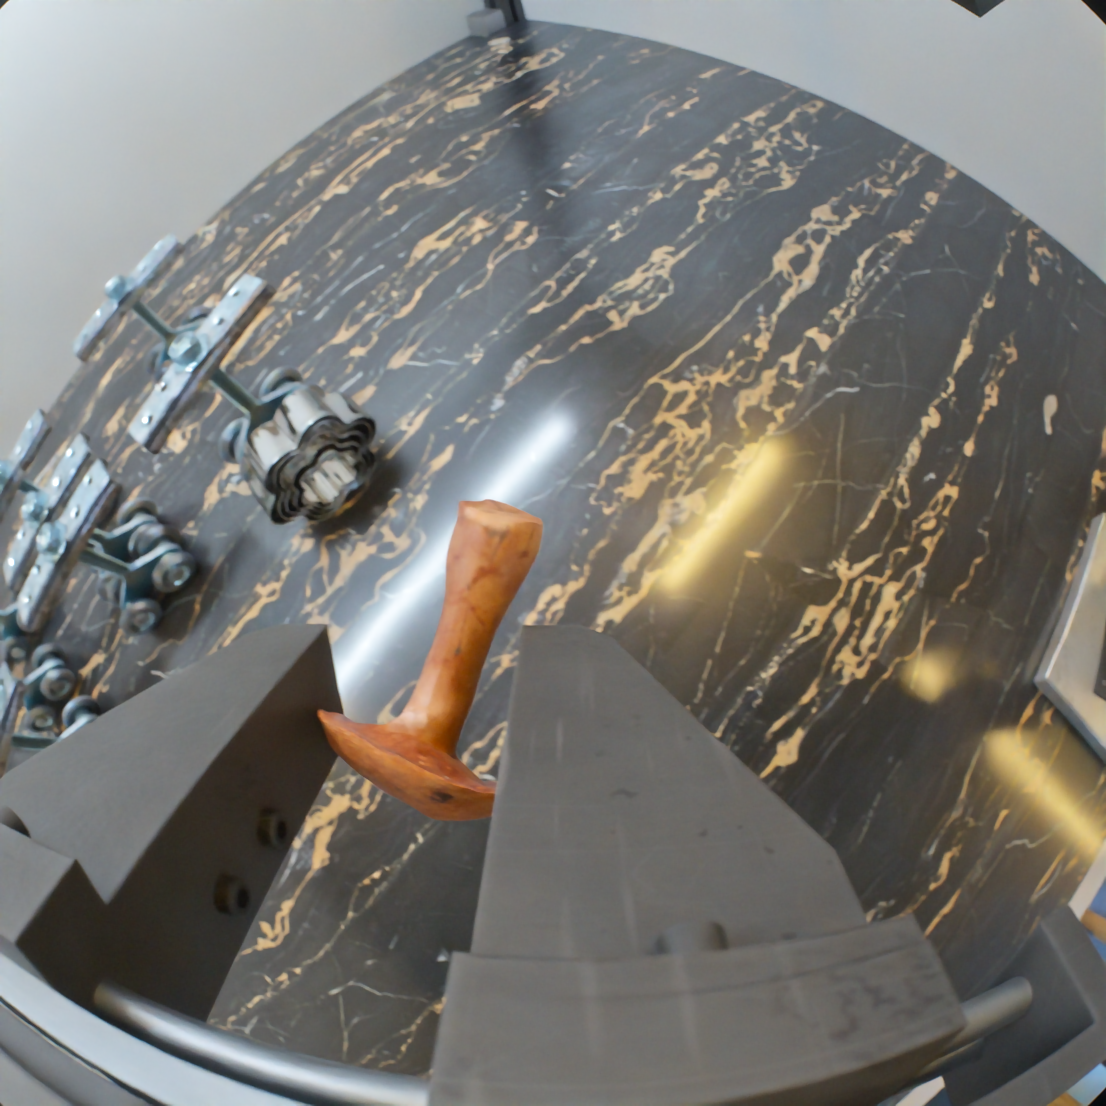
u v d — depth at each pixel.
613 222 0.424
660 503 0.353
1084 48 0.136
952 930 0.243
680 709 0.076
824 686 0.307
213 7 0.320
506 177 0.462
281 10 0.384
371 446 0.399
